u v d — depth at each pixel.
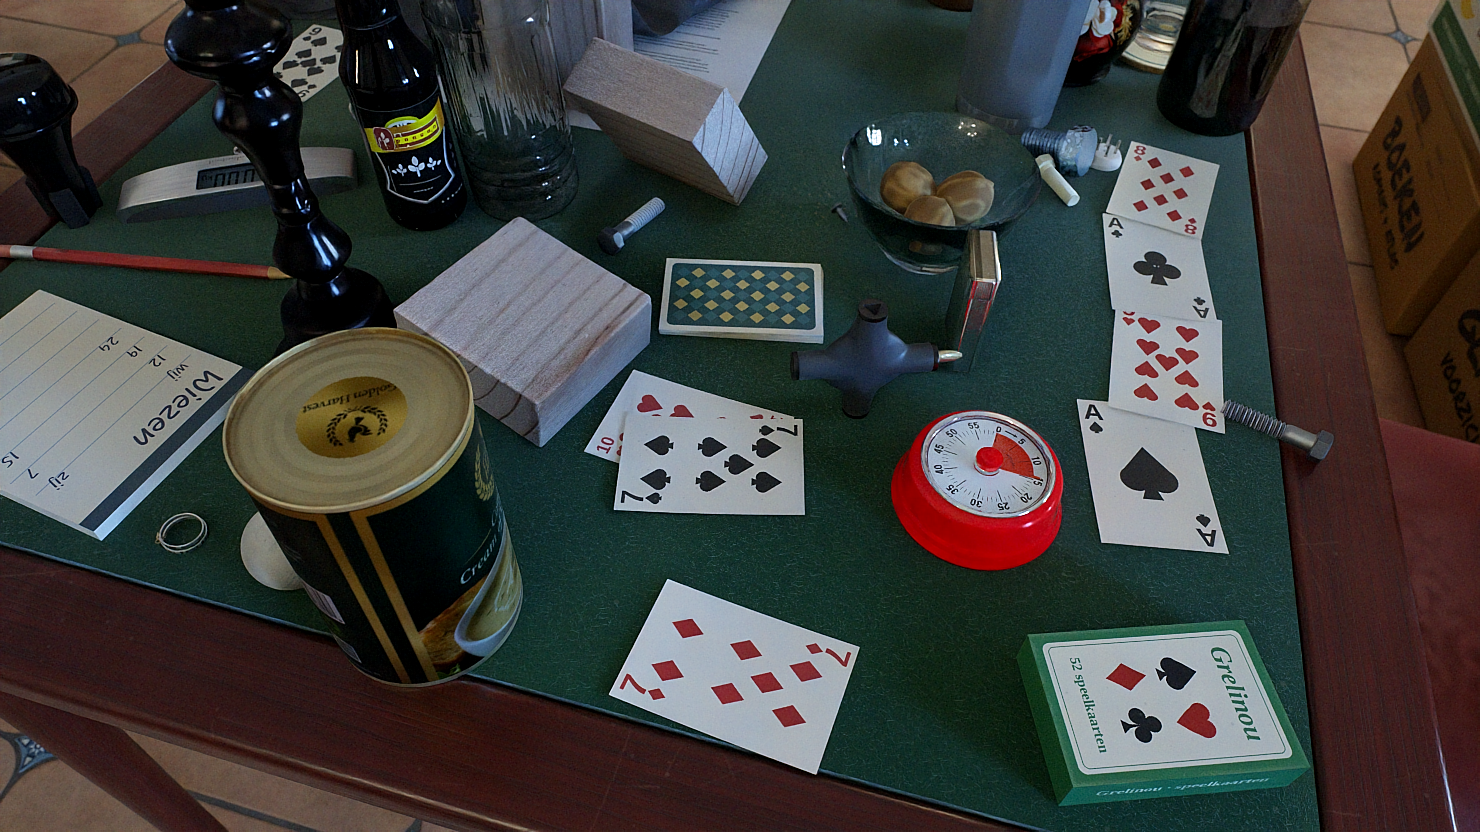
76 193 0.562
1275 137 0.670
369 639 0.366
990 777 0.379
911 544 0.448
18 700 0.601
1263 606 0.432
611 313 0.488
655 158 0.595
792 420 0.490
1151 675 0.387
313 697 0.391
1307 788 0.380
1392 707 0.402
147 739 1.113
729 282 0.549
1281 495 0.472
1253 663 0.392
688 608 0.422
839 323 0.540
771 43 0.730
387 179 0.545
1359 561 0.448
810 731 0.388
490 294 0.485
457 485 0.329
